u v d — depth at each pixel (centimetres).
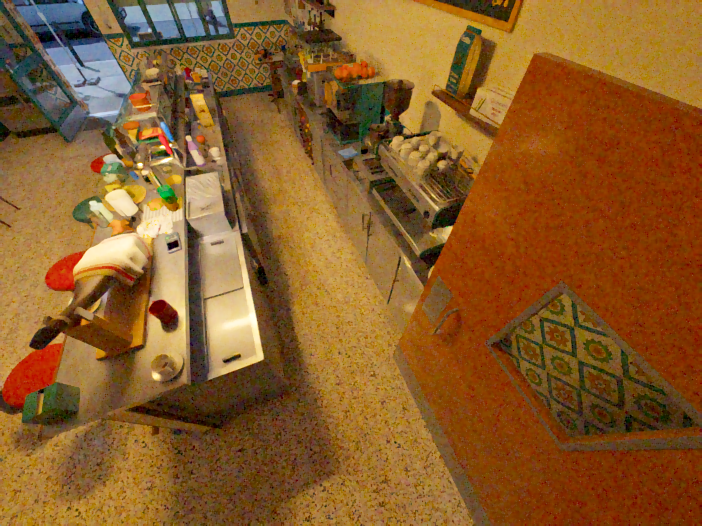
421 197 143.4
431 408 168.5
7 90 390.2
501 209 71.9
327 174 315.6
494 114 126.9
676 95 81.3
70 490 164.2
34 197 341.3
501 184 69.5
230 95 547.0
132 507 160.1
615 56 91.8
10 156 401.7
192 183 190.8
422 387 172.8
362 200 214.7
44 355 143.6
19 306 243.5
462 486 157.3
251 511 160.2
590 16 94.7
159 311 124.3
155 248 152.0
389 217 195.0
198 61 486.8
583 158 50.1
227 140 296.3
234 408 178.4
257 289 186.4
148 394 104.7
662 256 43.5
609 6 89.3
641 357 50.4
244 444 181.2
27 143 426.0
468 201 82.9
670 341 45.6
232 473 171.4
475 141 161.8
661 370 48.1
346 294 256.5
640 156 42.4
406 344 177.5
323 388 204.2
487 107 128.4
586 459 69.1
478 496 140.2
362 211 222.8
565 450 74.7
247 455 177.7
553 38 107.6
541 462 86.0
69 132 429.3
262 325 159.7
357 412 194.3
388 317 242.0
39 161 393.5
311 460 176.3
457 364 120.1
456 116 170.1
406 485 168.8
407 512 160.8
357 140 260.7
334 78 229.0
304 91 329.9
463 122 166.2
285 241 298.2
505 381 91.6
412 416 193.1
